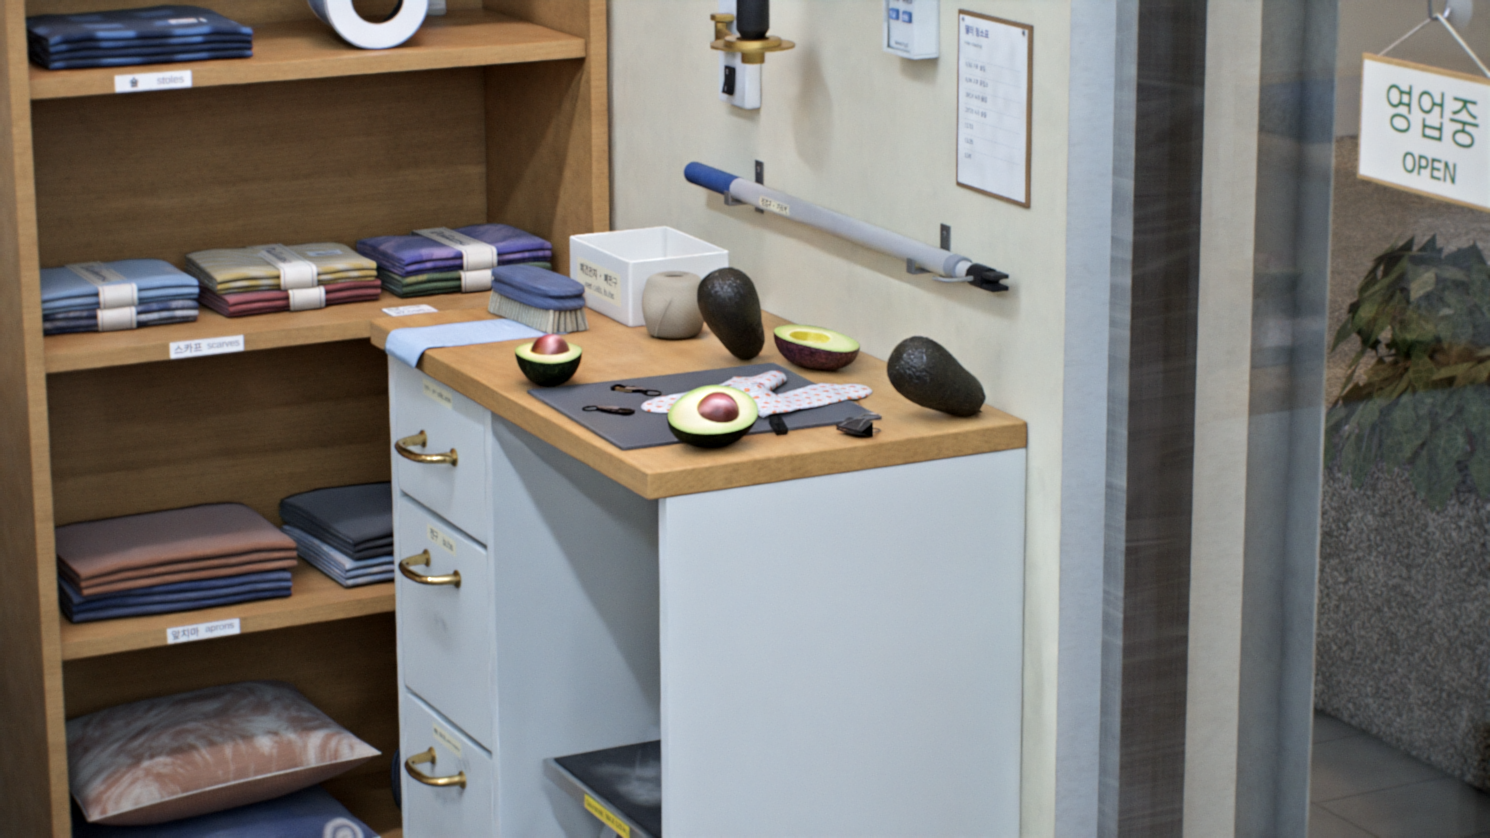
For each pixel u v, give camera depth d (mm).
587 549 3718
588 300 3919
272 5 4345
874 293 3676
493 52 4139
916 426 3397
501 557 3672
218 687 4406
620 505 3724
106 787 4163
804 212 3728
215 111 4342
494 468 3645
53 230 4280
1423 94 2892
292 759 4250
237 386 4437
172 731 4259
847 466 3333
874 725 3417
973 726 3472
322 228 4443
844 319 3745
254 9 4335
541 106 4339
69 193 4279
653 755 3702
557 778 3673
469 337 3774
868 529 3363
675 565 3272
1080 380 3359
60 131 4256
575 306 3787
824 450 3317
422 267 4248
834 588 3360
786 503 3313
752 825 3378
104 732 4281
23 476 4019
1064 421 3361
